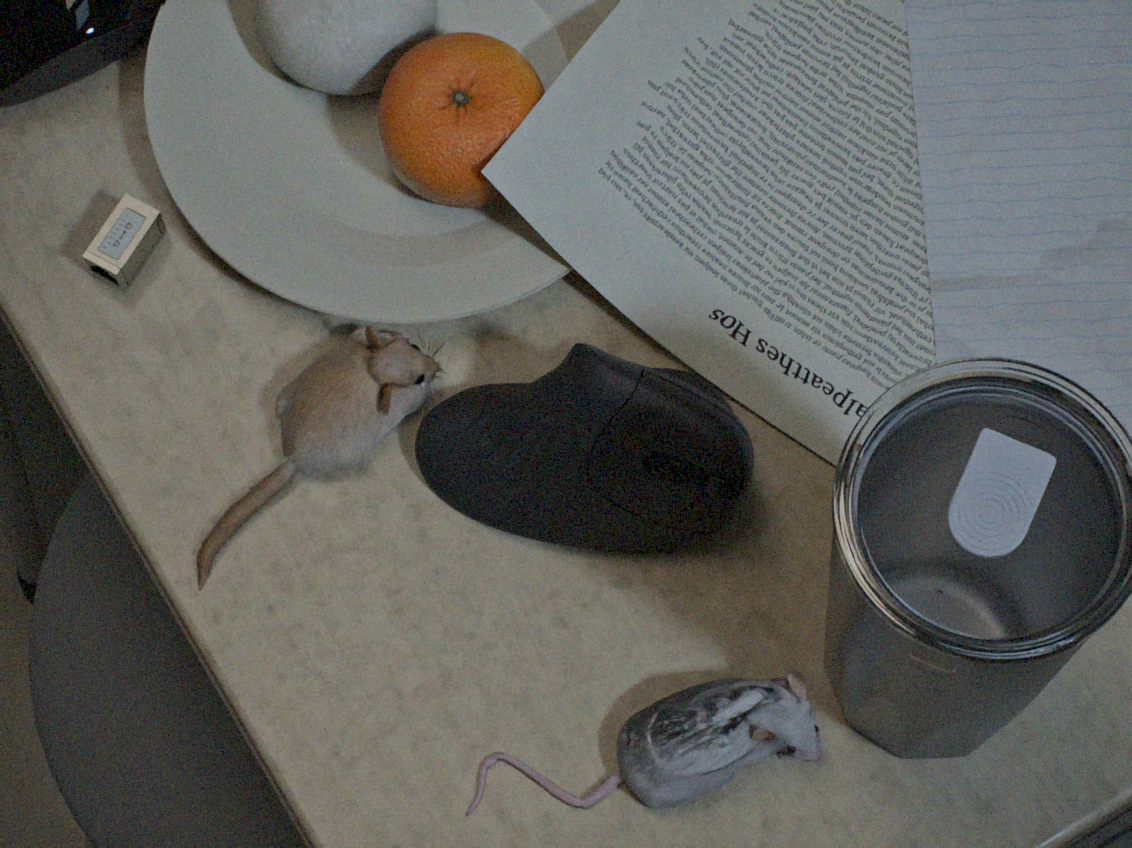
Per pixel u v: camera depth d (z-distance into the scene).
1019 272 0.936
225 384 0.928
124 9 0.951
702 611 0.896
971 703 0.776
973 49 0.967
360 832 0.872
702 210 0.938
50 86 0.961
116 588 1.207
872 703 0.823
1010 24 0.970
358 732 0.884
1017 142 0.954
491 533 0.907
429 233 0.942
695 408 0.855
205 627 0.897
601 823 0.871
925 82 0.963
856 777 0.875
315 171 0.953
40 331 0.937
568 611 0.897
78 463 1.707
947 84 0.962
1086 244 0.939
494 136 0.909
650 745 0.855
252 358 0.932
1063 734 0.879
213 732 1.182
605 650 0.892
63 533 1.221
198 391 0.928
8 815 1.627
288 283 0.924
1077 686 0.885
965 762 0.876
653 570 0.902
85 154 0.961
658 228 0.931
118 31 0.952
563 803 0.874
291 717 0.886
